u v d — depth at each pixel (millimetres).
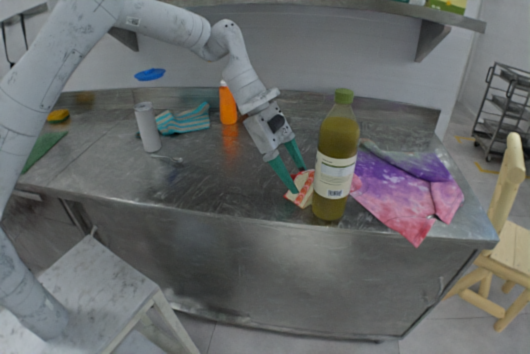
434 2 607
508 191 824
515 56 2440
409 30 805
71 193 685
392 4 583
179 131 945
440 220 599
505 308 1169
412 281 734
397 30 815
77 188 691
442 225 586
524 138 2166
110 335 461
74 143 908
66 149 874
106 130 984
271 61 965
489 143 2473
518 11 2219
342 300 845
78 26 261
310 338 1169
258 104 536
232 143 882
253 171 758
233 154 829
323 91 1004
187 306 1117
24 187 728
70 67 289
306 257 727
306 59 940
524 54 2265
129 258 956
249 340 1162
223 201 659
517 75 1787
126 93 1103
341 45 887
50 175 742
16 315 360
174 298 1098
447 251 635
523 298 915
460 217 605
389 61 887
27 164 787
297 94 1002
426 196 668
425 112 947
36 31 971
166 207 640
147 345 837
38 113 281
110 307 513
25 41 956
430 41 715
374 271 725
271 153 598
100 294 535
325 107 1015
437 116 946
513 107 2018
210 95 1058
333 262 724
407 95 949
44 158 827
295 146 676
